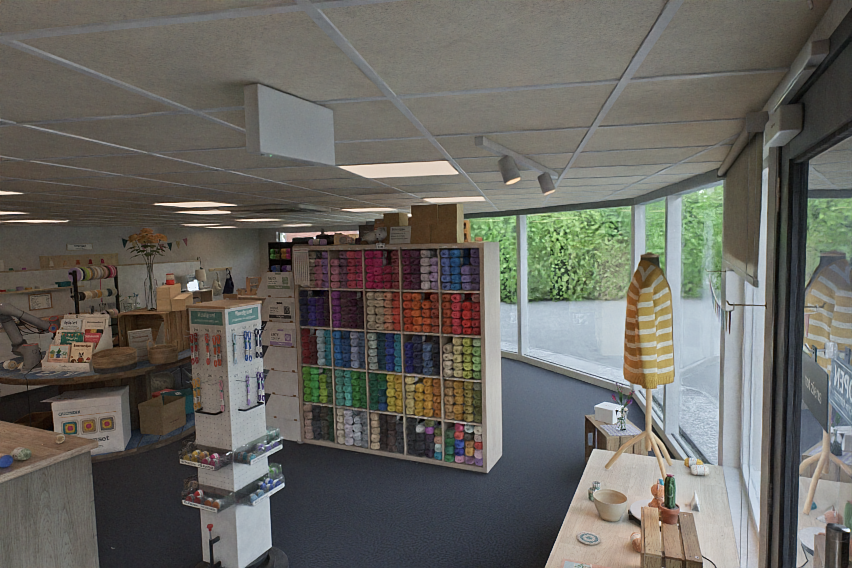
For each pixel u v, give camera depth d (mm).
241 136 2079
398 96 1535
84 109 1615
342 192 4561
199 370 2894
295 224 12172
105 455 4746
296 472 4415
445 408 4429
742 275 2102
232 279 13976
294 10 949
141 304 8892
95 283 8189
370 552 3257
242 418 2903
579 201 6523
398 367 4585
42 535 2614
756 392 3137
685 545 2003
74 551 2753
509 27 1063
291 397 5088
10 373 4826
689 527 2125
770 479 1535
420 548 3286
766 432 1657
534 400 6203
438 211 4557
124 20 984
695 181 3913
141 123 1818
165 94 1476
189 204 5371
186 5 931
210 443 2903
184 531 3547
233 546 2894
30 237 9627
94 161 2597
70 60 1190
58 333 5030
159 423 5193
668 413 4803
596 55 1241
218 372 2837
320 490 4085
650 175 3777
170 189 3979
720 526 2612
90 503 2826
